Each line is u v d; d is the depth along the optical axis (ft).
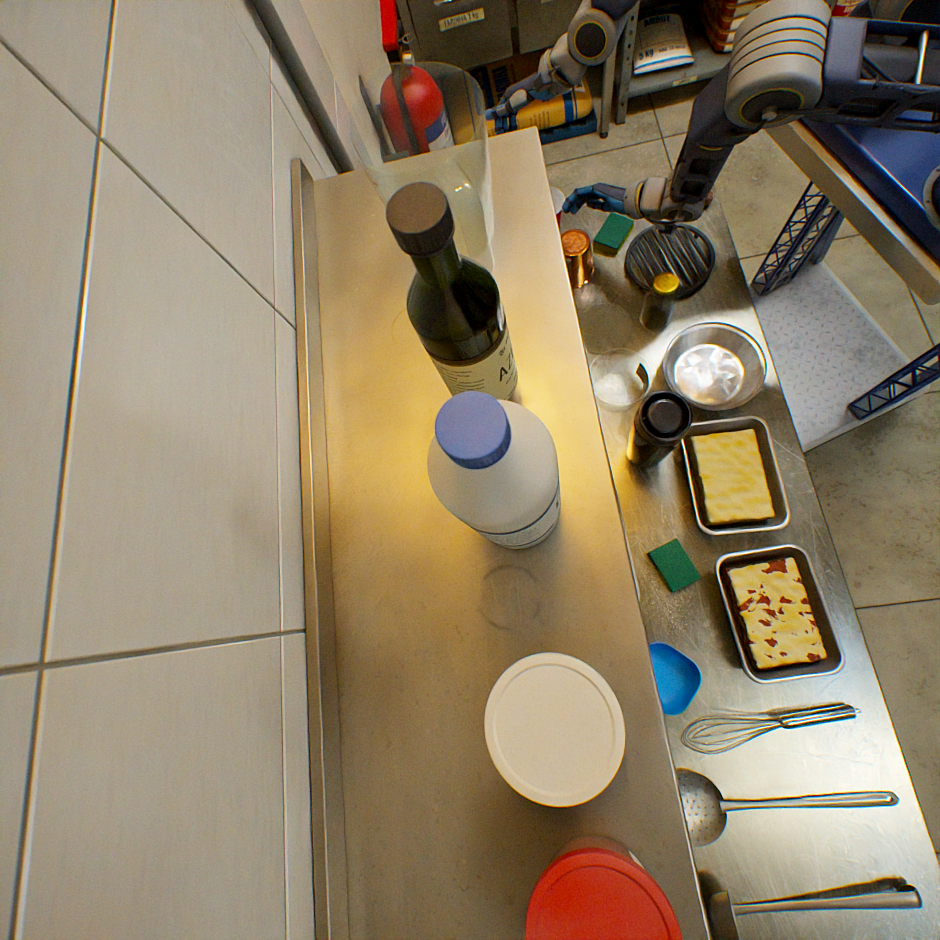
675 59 6.960
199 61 1.460
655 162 7.299
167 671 0.968
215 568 1.152
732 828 2.744
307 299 1.805
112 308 0.989
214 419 1.242
